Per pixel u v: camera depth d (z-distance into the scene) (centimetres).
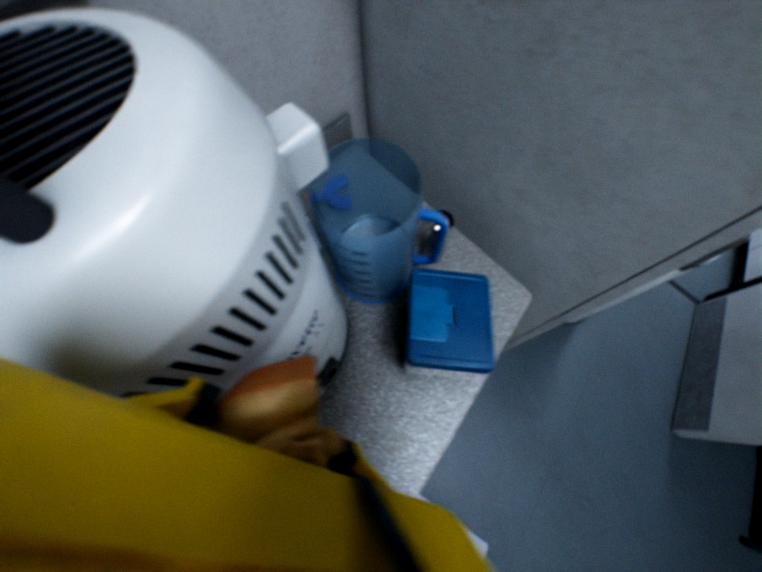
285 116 19.2
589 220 35.5
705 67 20.2
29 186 7.8
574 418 121.0
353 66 47.7
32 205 6.9
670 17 20.0
